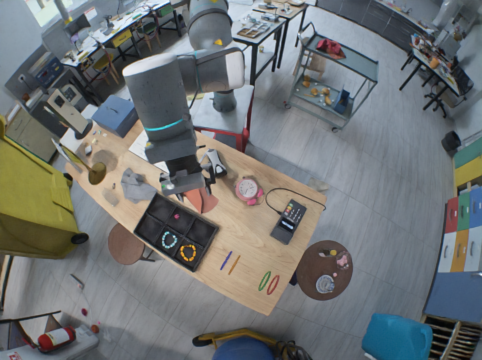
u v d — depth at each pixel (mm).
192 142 330
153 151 322
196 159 424
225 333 1247
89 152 837
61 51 1404
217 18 330
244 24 1451
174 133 328
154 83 254
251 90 1191
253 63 1579
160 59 238
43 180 1187
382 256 1493
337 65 2396
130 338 1227
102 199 759
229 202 762
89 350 1004
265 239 714
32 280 1292
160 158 336
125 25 1612
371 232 1579
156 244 693
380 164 1826
